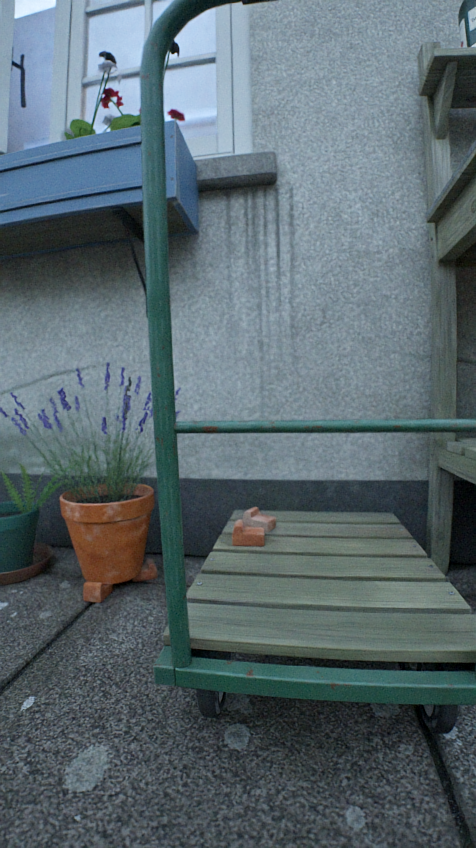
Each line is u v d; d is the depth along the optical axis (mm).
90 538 784
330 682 367
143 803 356
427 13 827
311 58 885
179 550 375
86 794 363
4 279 1073
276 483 985
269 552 678
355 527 788
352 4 854
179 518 373
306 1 872
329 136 897
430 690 350
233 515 896
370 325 920
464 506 913
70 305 1044
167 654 416
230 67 961
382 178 886
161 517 371
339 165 899
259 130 923
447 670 402
